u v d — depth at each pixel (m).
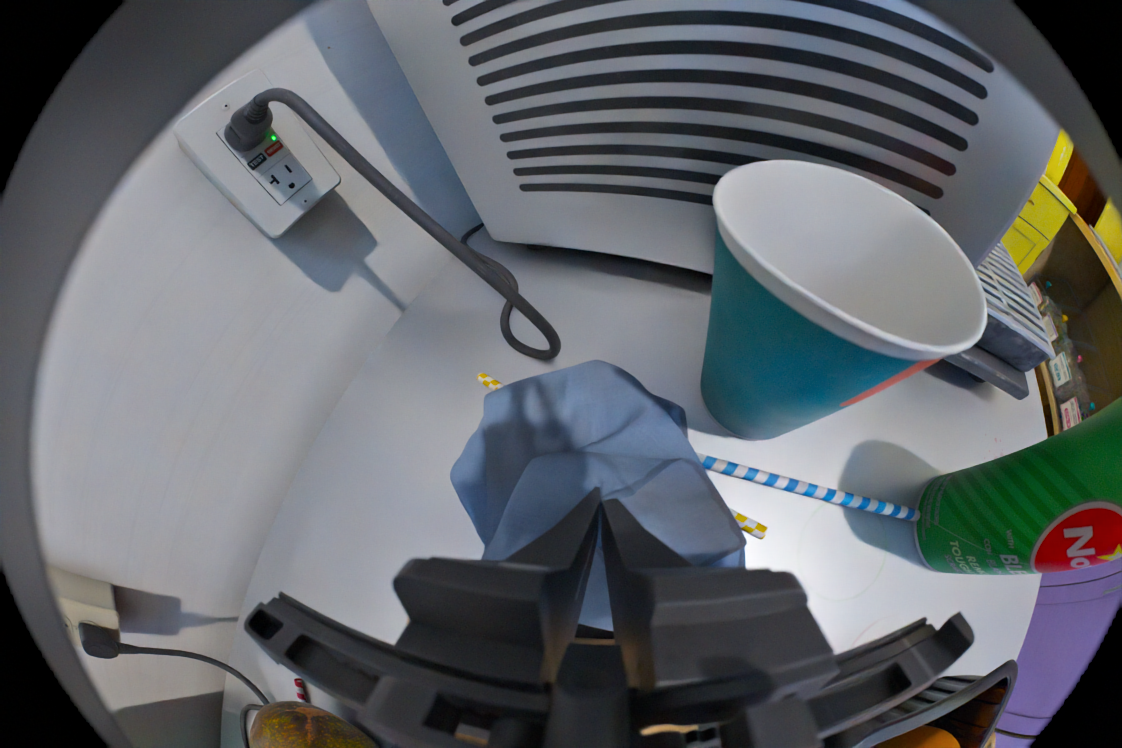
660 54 0.075
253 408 0.189
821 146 0.078
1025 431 0.075
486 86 0.115
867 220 0.074
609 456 0.123
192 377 0.133
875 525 0.106
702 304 0.201
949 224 0.061
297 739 0.052
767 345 0.074
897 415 0.128
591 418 0.165
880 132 0.056
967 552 0.055
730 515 0.123
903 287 0.071
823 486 0.122
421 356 0.239
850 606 0.091
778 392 0.087
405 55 0.100
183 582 0.114
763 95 0.073
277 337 0.196
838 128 0.066
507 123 0.137
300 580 0.162
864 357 0.050
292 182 0.132
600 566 0.124
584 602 0.116
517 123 0.135
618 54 0.081
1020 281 0.068
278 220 0.138
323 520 0.185
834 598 0.097
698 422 0.163
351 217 0.216
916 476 0.108
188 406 0.133
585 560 0.080
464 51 0.095
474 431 0.193
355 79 0.143
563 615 0.057
